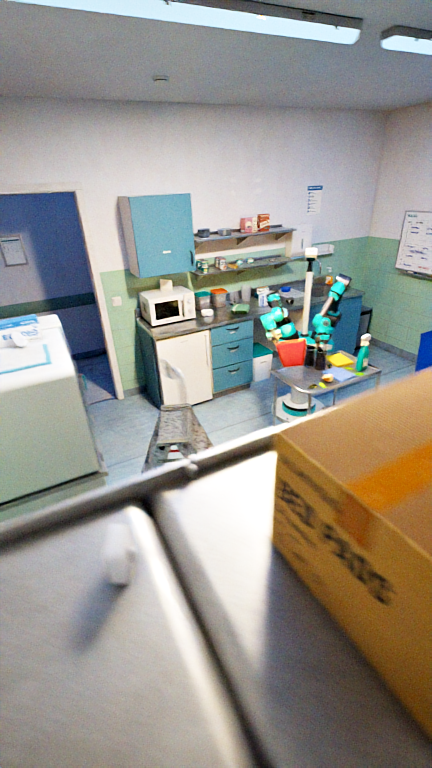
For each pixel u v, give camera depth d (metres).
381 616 0.419
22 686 0.465
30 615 0.543
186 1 1.329
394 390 0.601
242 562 0.603
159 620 0.529
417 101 3.591
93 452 1.829
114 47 1.820
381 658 0.443
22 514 1.800
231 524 0.671
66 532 0.672
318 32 1.591
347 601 0.474
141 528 0.675
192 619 0.546
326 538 0.476
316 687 0.451
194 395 3.803
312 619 0.521
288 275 4.403
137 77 2.338
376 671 0.463
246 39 1.803
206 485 0.761
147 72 2.246
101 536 0.661
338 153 4.000
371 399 0.580
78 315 4.865
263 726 0.429
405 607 0.380
